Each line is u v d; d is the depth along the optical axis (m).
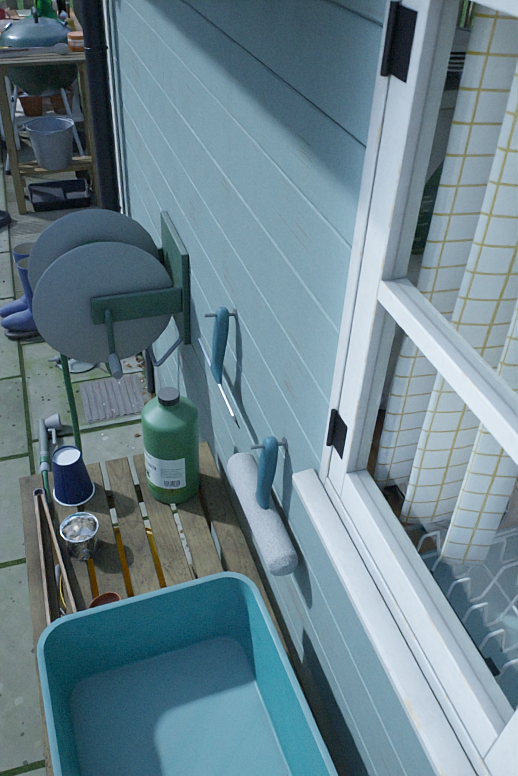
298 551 1.122
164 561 1.354
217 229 1.271
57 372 2.672
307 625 1.146
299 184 0.844
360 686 0.943
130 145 2.142
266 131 0.924
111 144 2.288
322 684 1.120
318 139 0.765
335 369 0.826
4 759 1.550
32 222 3.670
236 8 0.955
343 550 0.857
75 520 1.356
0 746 1.573
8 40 3.609
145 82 1.719
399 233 0.651
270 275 1.015
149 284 1.608
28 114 4.480
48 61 3.297
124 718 1.104
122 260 1.546
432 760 0.668
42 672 0.989
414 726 0.698
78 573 1.322
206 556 1.368
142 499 1.544
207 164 1.259
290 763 1.051
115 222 1.670
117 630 1.114
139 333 1.686
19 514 2.115
